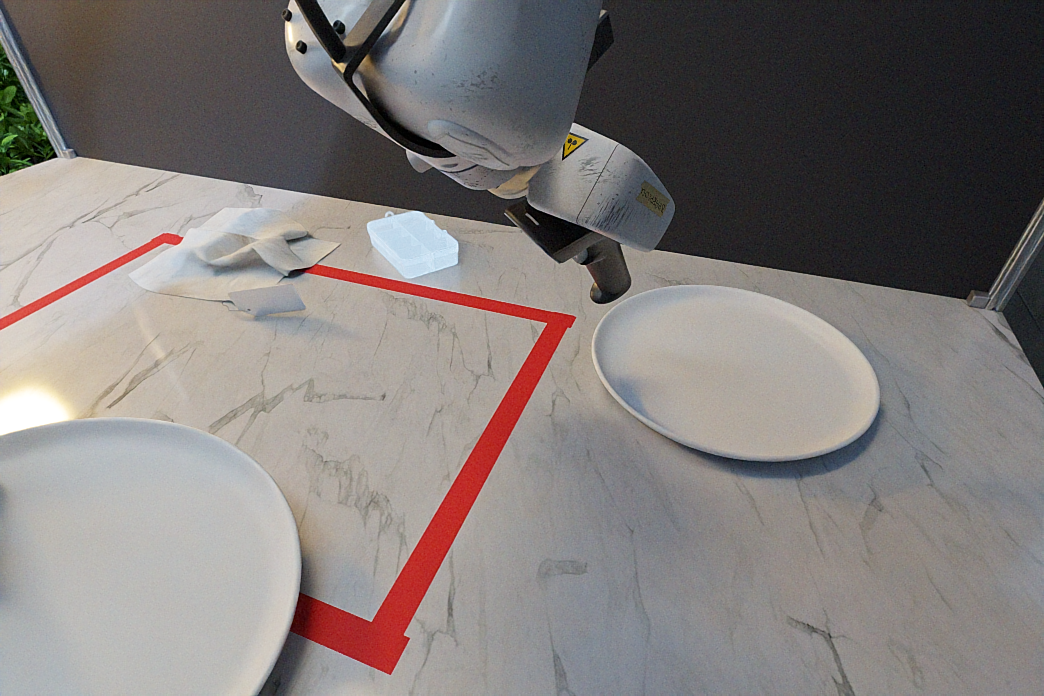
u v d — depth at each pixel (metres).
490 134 0.215
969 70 0.660
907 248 0.794
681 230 0.894
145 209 1.063
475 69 0.201
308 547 0.493
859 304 0.797
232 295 0.748
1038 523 0.510
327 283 0.847
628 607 0.449
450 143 0.231
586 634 0.432
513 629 0.436
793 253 0.853
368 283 0.846
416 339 0.734
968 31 0.641
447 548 0.491
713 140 0.802
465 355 0.707
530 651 0.423
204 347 0.722
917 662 0.415
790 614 0.444
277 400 0.643
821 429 0.589
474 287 0.836
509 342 0.728
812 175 0.783
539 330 0.749
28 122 2.684
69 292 0.828
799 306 0.793
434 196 1.020
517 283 0.845
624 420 0.615
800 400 0.624
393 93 0.229
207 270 0.872
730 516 0.517
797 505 0.526
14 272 0.876
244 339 0.735
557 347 0.720
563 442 0.590
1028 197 0.711
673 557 0.484
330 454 0.578
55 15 1.086
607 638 0.430
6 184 1.165
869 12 0.662
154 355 0.709
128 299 0.813
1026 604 0.450
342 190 1.085
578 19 0.215
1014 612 0.445
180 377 0.675
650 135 0.828
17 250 0.934
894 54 0.676
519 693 0.400
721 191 0.838
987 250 0.760
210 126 1.109
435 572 0.473
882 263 0.817
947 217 0.754
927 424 0.609
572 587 0.463
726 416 0.605
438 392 0.652
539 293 0.823
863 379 0.641
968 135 0.696
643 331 0.728
